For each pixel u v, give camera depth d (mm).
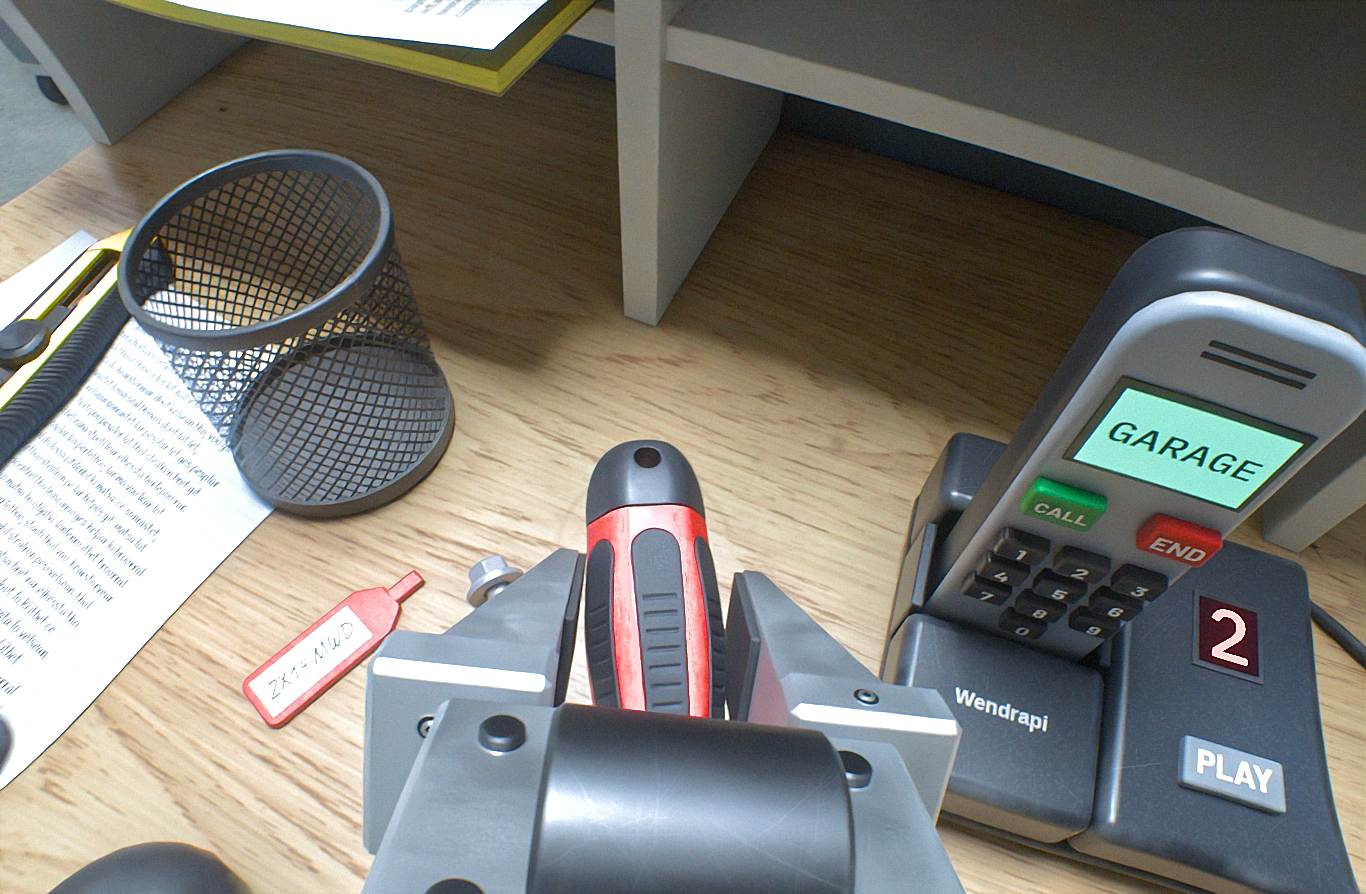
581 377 332
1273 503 300
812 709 123
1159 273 143
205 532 285
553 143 420
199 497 293
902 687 133
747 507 300
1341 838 207
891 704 127
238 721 249
